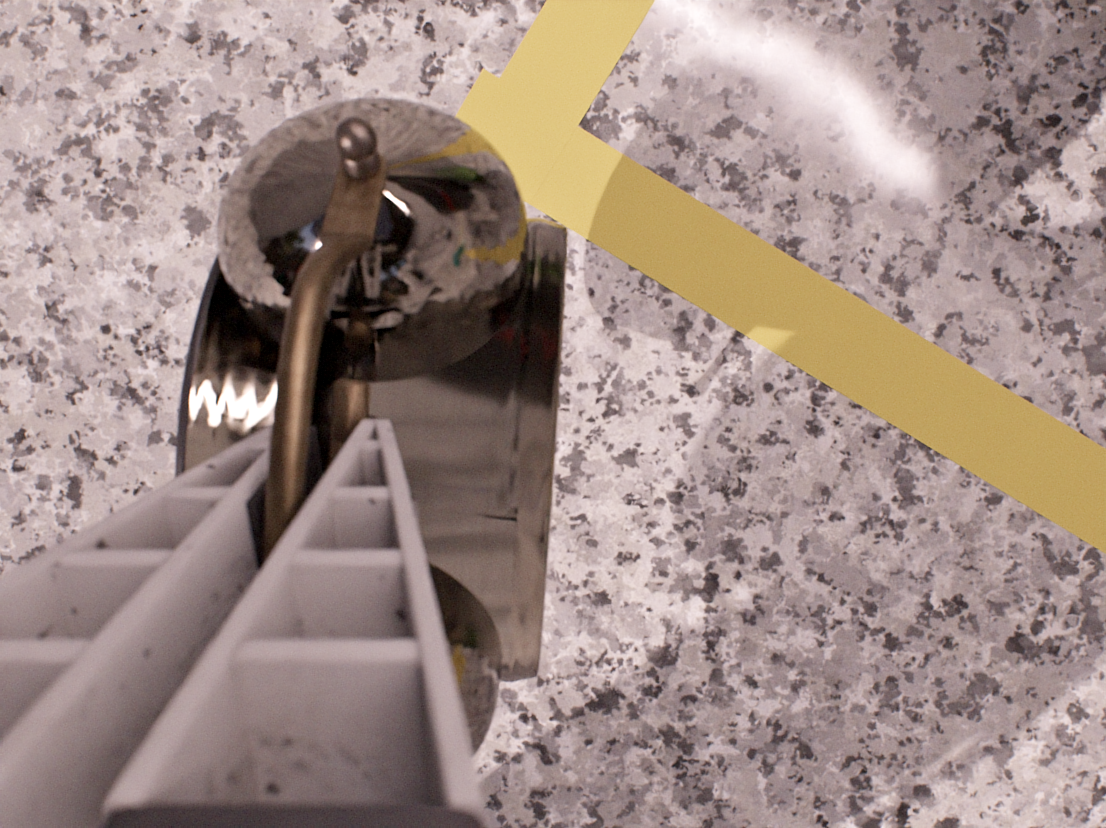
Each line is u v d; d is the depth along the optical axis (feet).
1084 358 0.979
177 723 0.190
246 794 0.225
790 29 0.960
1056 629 0.993
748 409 0.979
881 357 0.977
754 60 0.961
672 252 0.970
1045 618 0.993
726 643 0.991
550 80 0.959
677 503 0.983
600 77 0.960
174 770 0.183
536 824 0.999
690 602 0.989
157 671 0.241
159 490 0.311
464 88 0.960
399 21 0.956
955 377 0.978
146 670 0.235
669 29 0.959
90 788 0.207
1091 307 0.977
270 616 0.243
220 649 0.216
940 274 0.974
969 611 0.992
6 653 0.217
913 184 0.969
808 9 0.959
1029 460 0.983
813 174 0.967
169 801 0.181
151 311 0.969
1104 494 0.986
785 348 0.976
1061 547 0.989
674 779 0.998
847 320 0.975
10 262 0.965
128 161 0.961
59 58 0.955
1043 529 0.988
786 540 0.986
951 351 0.978
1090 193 0.971
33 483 0.977
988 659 0.994
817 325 0.975
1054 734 0.999
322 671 0.216
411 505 0.298
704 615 0.990
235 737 0.217
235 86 0.958
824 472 0.983
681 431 0.980
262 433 0.368
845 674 0.994
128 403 0.974
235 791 0.217
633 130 0.964
